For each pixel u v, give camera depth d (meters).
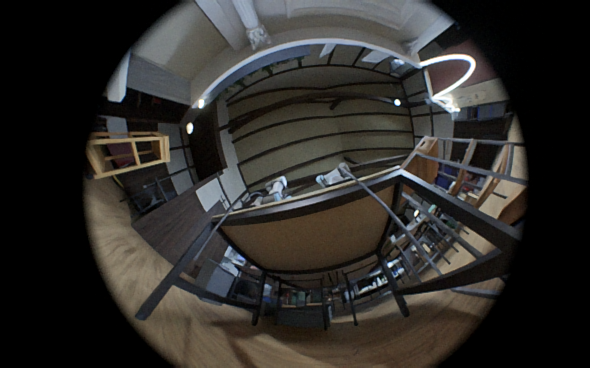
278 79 2.092
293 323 0.266
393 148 3.405
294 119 3.456
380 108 2.750
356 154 4.682
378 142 3.804
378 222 0.491
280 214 0.383
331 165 4.853
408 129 2.420
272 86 2.484
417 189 0.209
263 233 0.501
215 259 1.061
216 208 1.757
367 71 1.438
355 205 0.427
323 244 0.539
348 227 0.484
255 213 0.410
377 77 1.614
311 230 0.482
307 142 4.087
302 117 3.654
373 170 4.632
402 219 4.628
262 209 0.427
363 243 0.577
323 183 0.835
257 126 3.092
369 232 0.524
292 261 0.650
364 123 3.662
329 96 2.194
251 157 3.280
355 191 0.346
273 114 3.164
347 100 3.328
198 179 2.396
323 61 1.298
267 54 0.198
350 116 3.787
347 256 0.647
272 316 0.410
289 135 3.716
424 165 0.413
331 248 0.565
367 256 0.641
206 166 2.381
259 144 3.366
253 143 3.254
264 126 3.207
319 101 3.520
